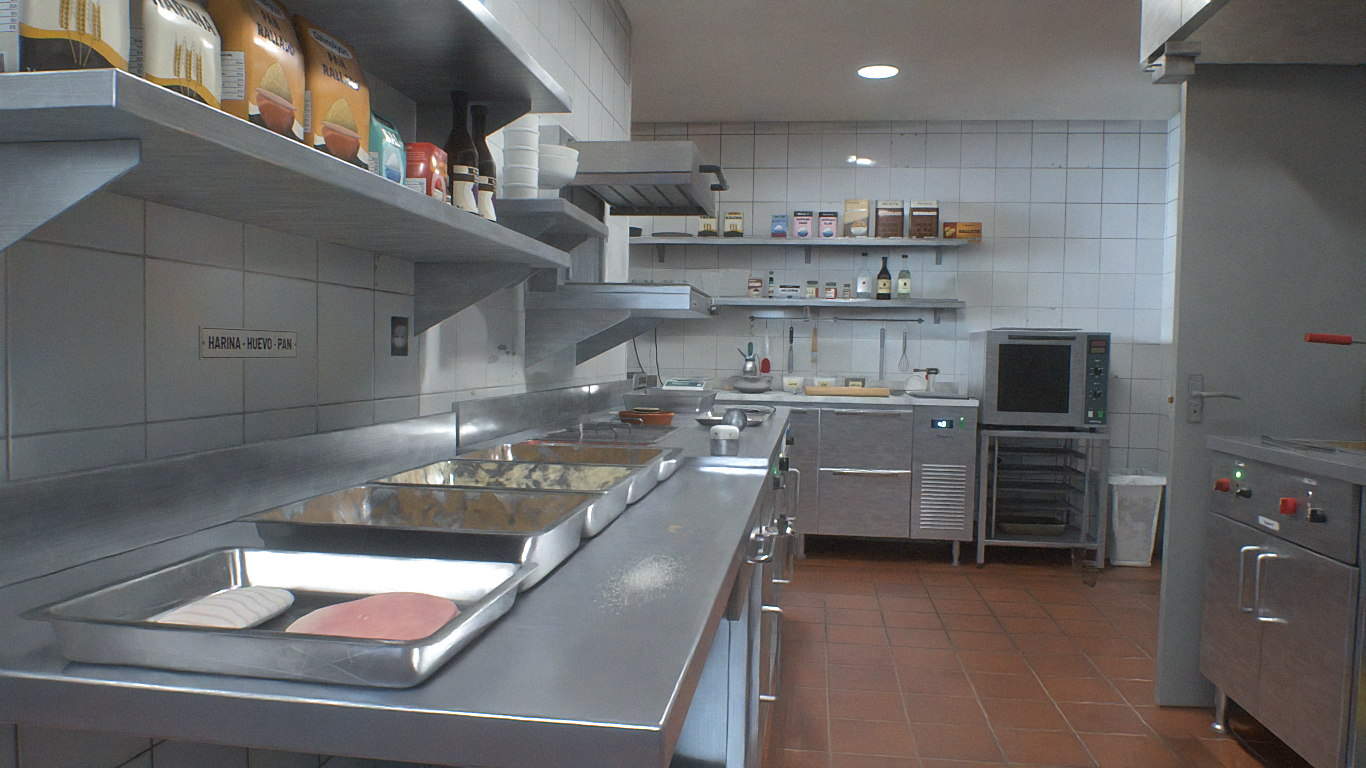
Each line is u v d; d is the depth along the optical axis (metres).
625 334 3.188
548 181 2.323
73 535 0.977
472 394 2.256
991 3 3.690
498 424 2.329
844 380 5.539
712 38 4.193
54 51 0.758
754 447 2.211
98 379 1.060
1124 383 5.487
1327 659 2.146
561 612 0.858
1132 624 3.978
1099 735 2.786
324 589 0.893
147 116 0.708
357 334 1.676
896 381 5.632
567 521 1.023
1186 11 2.501
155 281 1.150
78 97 0.679
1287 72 2.893
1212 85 2.913
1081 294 5.496
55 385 0.998
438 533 0.912
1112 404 5.501
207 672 0.669
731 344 5.772
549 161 2.293
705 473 1.873
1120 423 5.500
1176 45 2.653
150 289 1.142
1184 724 2.875
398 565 0.888
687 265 5.785
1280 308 2.928
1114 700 3.078
